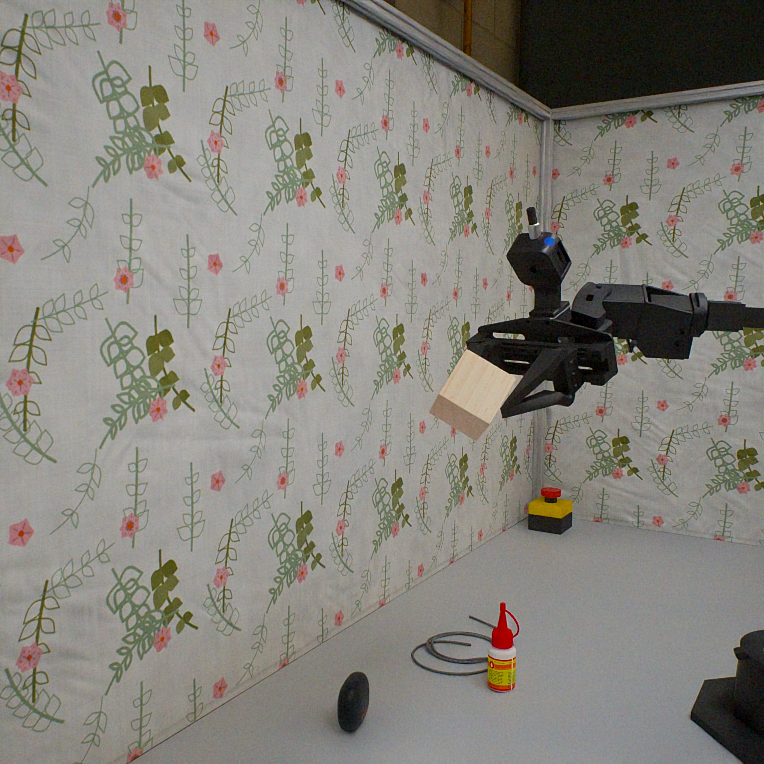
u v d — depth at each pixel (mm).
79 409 687
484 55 2206
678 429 1523
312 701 875
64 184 662
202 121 794
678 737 808
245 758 765
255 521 899
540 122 1594
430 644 1025
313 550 999
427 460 1254
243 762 758
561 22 2294
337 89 989
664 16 2123
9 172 620
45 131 645
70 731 699
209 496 832
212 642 849
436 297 1249
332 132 985
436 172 1226
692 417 1507
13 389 633
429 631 1066
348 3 993
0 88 610
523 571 1311
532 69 2357
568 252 1609
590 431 1614
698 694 879
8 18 613
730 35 2030
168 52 751
